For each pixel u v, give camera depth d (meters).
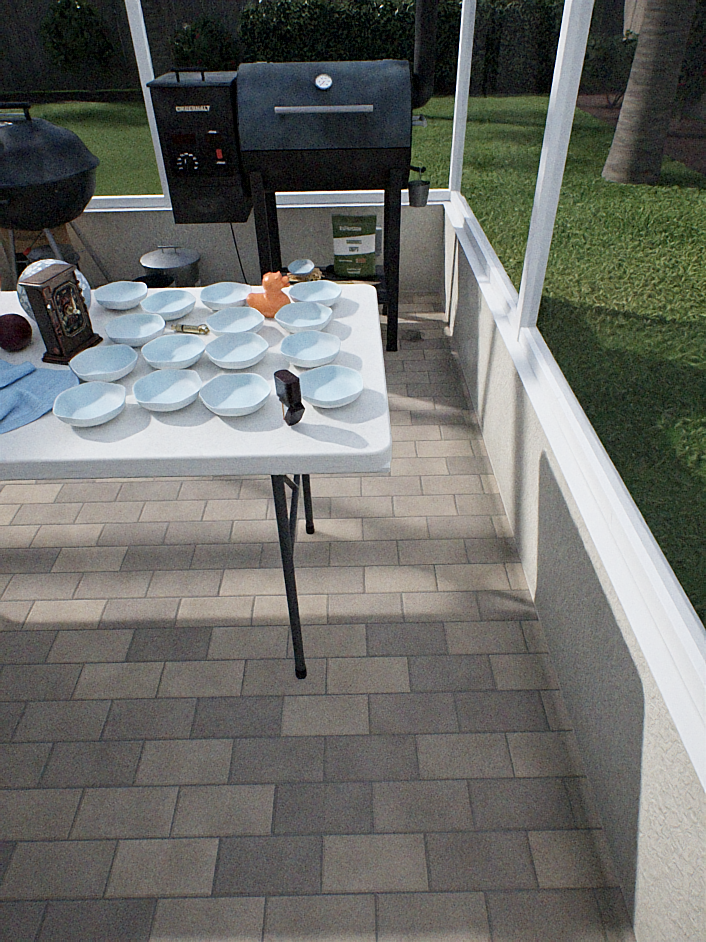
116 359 1.175
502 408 1.934
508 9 8.390
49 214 2.427
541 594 1.567
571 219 4.184
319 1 8.511
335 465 0.962
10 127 2.305
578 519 1.295
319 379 1.097
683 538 1.807
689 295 3.143
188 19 9.194
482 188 4.862
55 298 1.130
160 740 1.357
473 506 1.942
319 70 2.202
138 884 1.140
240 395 1.070
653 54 4.417
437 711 1.400
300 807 1.242
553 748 1.328
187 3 9.075
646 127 4.664
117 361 1.171
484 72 8.823
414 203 2.482
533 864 1.155
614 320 2.958
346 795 1.259
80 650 1.544
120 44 8.920
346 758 1.319
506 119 7.156
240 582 1.711
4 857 1.179
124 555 1.800
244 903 1.114
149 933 1.081
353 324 1.304
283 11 8.427
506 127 6.776
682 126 6.684
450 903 1.108
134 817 1.232
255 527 1.883
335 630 1.579
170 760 1.321
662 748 0.956
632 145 4.757
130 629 1.592
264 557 1.784
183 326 1.277
